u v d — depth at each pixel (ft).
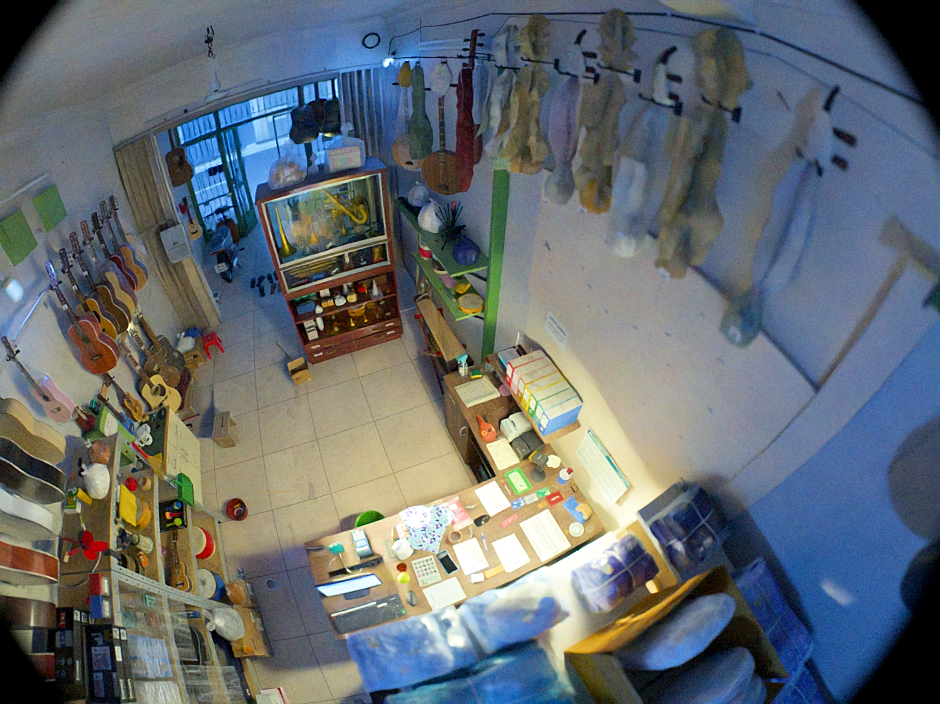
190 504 7.038
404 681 2.646
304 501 9.535
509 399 9.230
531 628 2.738
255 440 10.840
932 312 0.950
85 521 3.638
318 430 11.269
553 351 7.359
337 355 13.440
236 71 8.445
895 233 1.185
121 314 6.672
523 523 6.995
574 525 6.871
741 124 2.285
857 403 1.750
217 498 9.217
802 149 1.780
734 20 1.587
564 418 6.592
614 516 6.609
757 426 3.088
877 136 1.037
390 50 10.230
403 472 10.381
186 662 4.003
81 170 5.658
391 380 12.768
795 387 2.525
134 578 3.703
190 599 5.093
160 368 9.427
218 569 7.306
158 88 7.172
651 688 2.444
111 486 4.304
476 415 8.734
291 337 14.209
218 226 17.320
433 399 12.235
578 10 3.278
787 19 1.187
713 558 3.648
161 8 2.080
